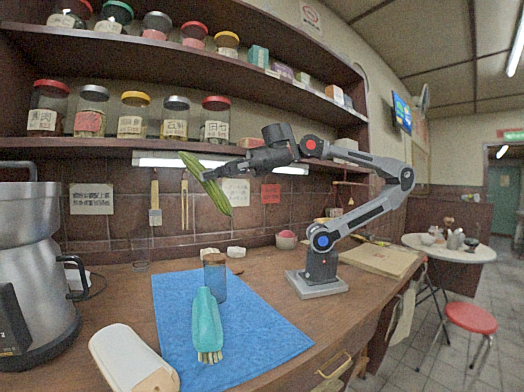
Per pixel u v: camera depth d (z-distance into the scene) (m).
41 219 0.170
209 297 0.295
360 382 0.737
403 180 0.408
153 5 0.418
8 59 0.204
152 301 0.368
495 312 0.930
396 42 1.220
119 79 0.479
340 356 0.348
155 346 0.241
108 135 0.495
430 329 1.011
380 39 1.244
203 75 0.536
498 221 2.996
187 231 0.668
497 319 0.853
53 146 0.272
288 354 0.246
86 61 0.346
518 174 2.562
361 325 0.327
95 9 0.366
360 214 0.444
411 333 1.031
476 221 1.267
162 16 0.400
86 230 0.477
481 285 1.365
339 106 0.743
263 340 0.280
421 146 2.363
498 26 0.656
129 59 0.391
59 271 0.202
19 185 0.136
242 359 0.235
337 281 0.465
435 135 2.679
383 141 1.470
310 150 0.443
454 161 2.422
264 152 0.434
